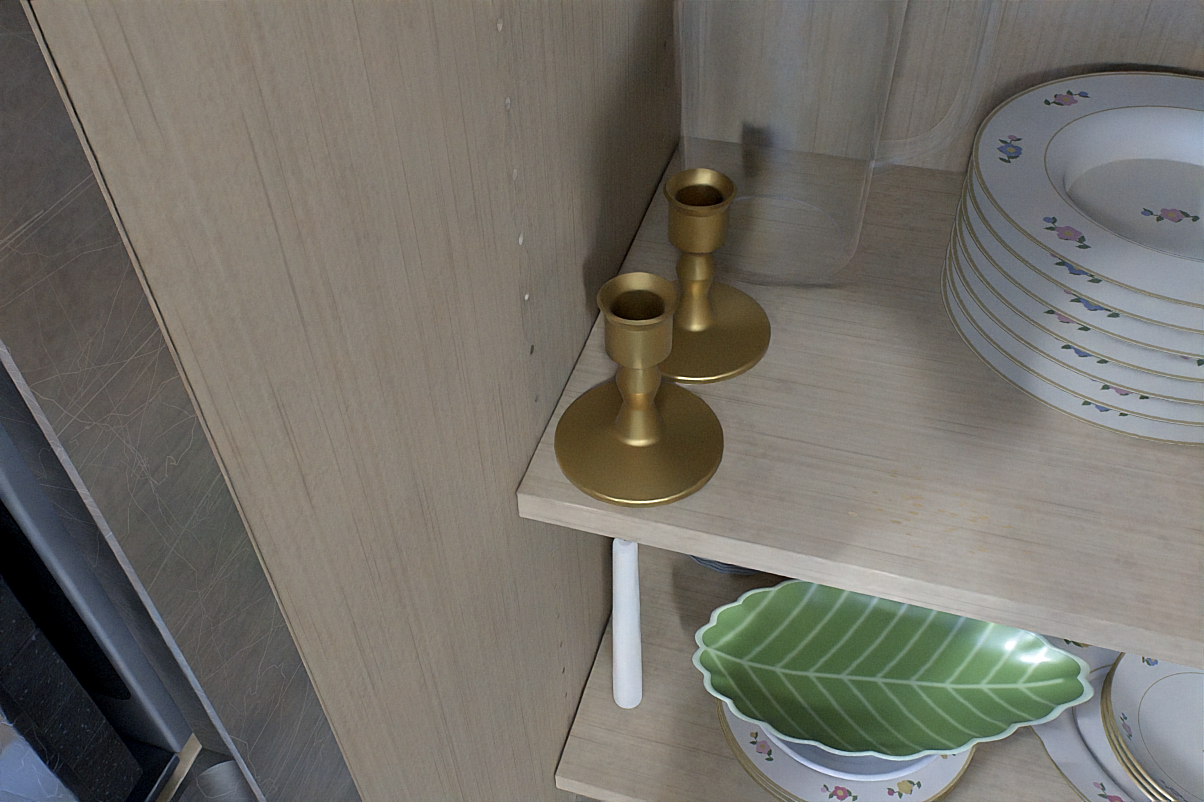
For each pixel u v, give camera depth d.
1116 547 0.479
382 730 0.406
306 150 0.275
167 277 0.231
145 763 0.387
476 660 0.507
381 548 0.372
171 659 0.349
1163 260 0.446
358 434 0.337
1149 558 0.474
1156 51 0.610
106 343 0.216
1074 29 0.615
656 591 0.834
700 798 0.714
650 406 0.510
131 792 0.380
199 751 0.398
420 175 0.345
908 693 0.702
